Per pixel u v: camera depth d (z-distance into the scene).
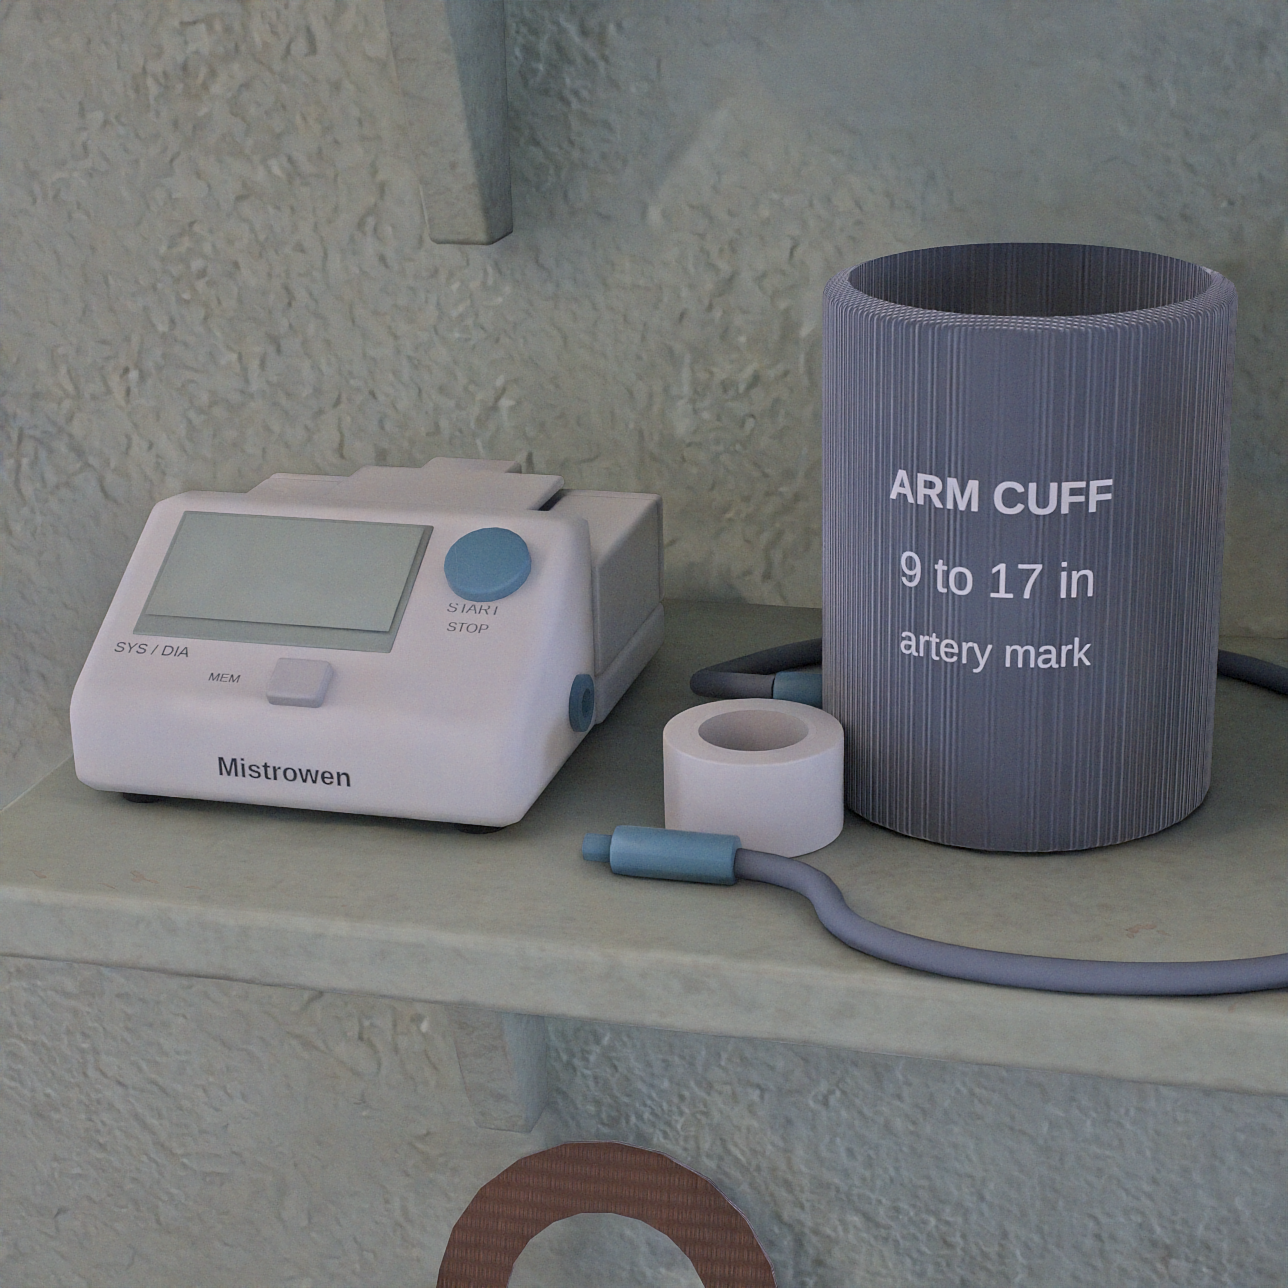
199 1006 0.893
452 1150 0.885
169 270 0.802
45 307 0.817
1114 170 0.714
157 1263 0.937
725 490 0.777
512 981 0.572
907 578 0.591
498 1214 0.856
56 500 0.840
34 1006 0.913
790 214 0.743
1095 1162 0.820
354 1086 0.887
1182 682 0.602
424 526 0.650
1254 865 0.597
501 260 0.771
